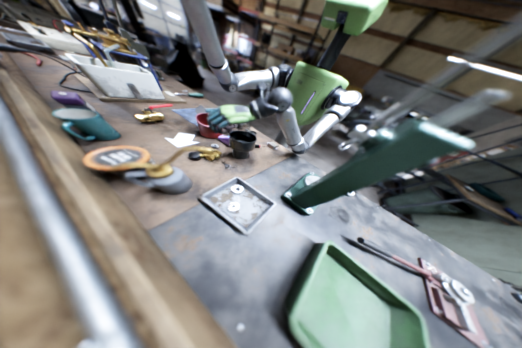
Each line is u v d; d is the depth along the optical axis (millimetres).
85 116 337
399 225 496
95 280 113
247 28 5956
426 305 304
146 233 237
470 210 1295
